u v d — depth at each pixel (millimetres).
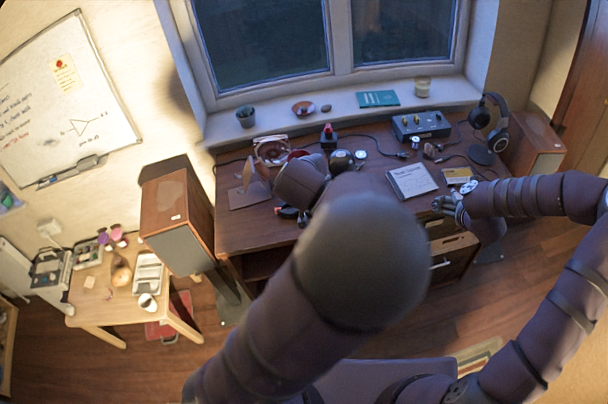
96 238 1529
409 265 188
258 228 992
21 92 775
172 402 1422
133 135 1089
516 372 303
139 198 1370
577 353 810
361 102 1208
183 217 990
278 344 232
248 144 1261
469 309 1565
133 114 1032
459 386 372
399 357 1477
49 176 1099
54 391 1415
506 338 1421
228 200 1075
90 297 1297
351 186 281
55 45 708
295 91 1304
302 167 550
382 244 186
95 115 972
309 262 203
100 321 1217
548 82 1068
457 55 1241
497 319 1497
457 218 721
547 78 1066
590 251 288
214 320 1709
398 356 1481
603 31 708
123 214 1429
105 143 1080
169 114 1073
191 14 960
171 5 897
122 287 1319
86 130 1008
